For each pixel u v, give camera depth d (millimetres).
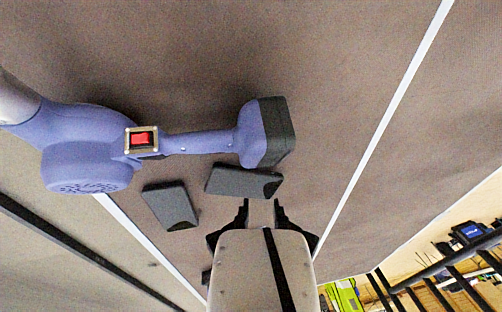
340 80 250
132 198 323
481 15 229
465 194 609
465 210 3224
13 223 1375
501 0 222
